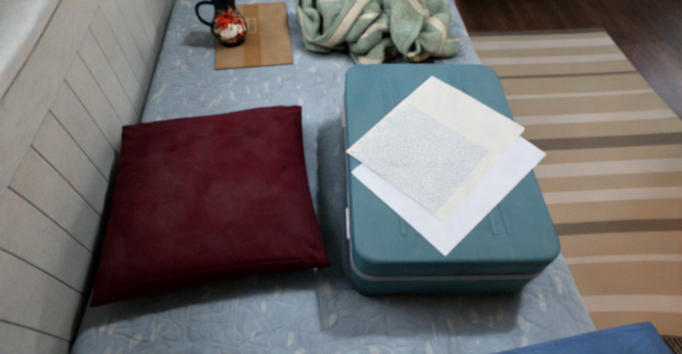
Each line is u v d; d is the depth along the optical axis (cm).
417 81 83.8
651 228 142.0
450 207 66.0
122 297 66.1
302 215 72.3
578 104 177.3
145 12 108.9
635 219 143.9
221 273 67.9
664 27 210.1
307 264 69.5
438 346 68.2
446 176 69.6
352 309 71.4
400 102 80.1
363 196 67.0
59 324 67.9
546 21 214.3
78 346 67.4
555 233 63.8
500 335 69.4
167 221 67.4
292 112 87.3
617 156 160.5
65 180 70.5
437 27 104.1
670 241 139.4
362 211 65.3
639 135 167.2
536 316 71.4
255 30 117.3
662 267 133.8
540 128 168.4
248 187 72.5
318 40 106.7
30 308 62.0
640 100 179.2
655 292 128.9
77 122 74.8
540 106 176.0
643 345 50.1
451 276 65.0
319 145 93.2
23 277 60.7
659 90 183.8
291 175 77.1
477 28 209.2
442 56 111.2
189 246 66.5
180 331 68.7
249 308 71.2
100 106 83.2
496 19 214.3
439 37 103.2
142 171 73.3
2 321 58.2
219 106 99.7
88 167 77.7
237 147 77.4
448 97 80.8
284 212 71.2
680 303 127.5
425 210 65.5
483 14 216.7
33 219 62.6
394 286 68.6
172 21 119.7
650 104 177.8
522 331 69.9
